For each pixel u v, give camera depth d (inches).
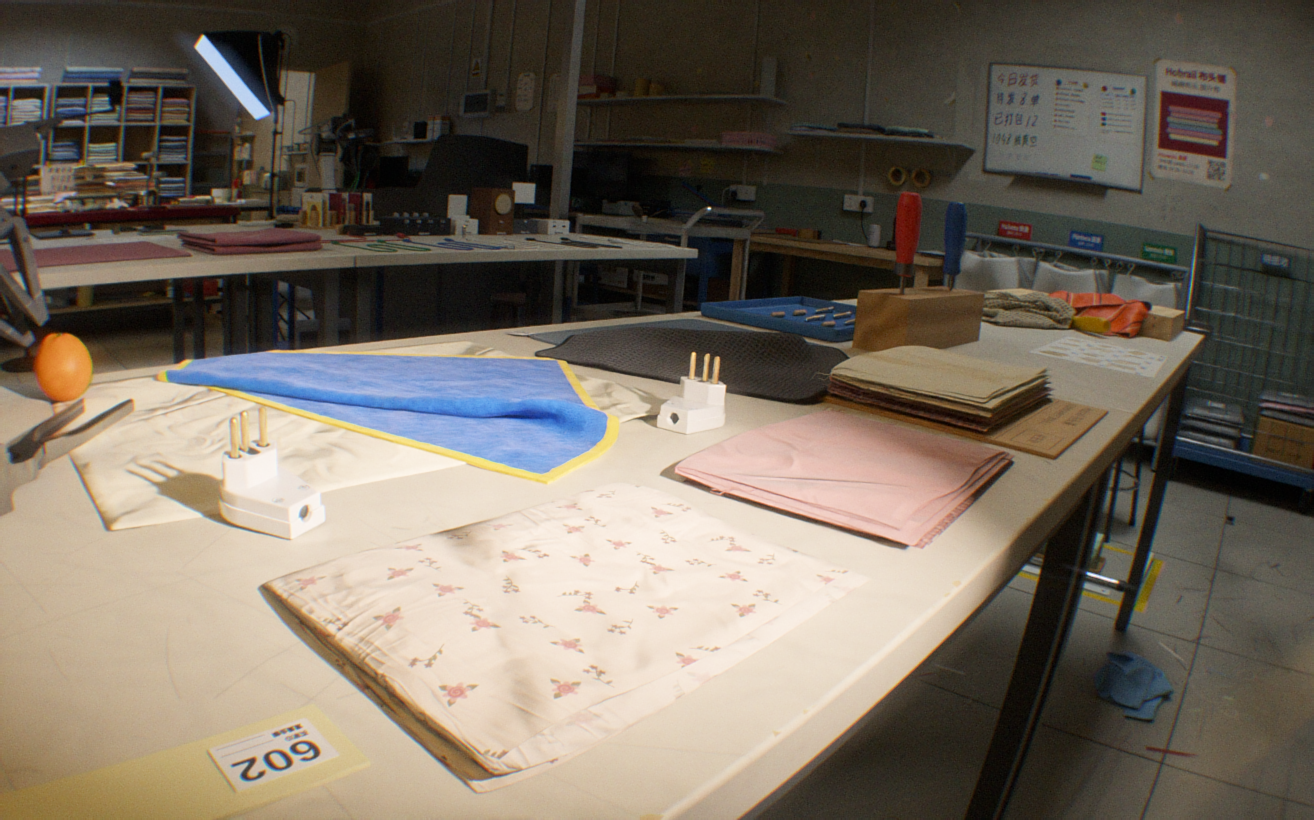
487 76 256.06
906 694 61.41
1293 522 101.14
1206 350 131.45
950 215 43.82
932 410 26.17
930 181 165.10
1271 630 68.59
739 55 193.08
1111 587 81.09
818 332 40.98
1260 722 52.77
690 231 106.80
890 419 26.36
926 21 160.63
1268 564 85.85
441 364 28.64
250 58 175.47
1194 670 62.55
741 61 192.94
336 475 17.32
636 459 20.52
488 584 12.40
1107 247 142.67
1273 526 99.60
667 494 17.24
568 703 9.66
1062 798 47.06
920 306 38.52
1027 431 25.51
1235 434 115.22
